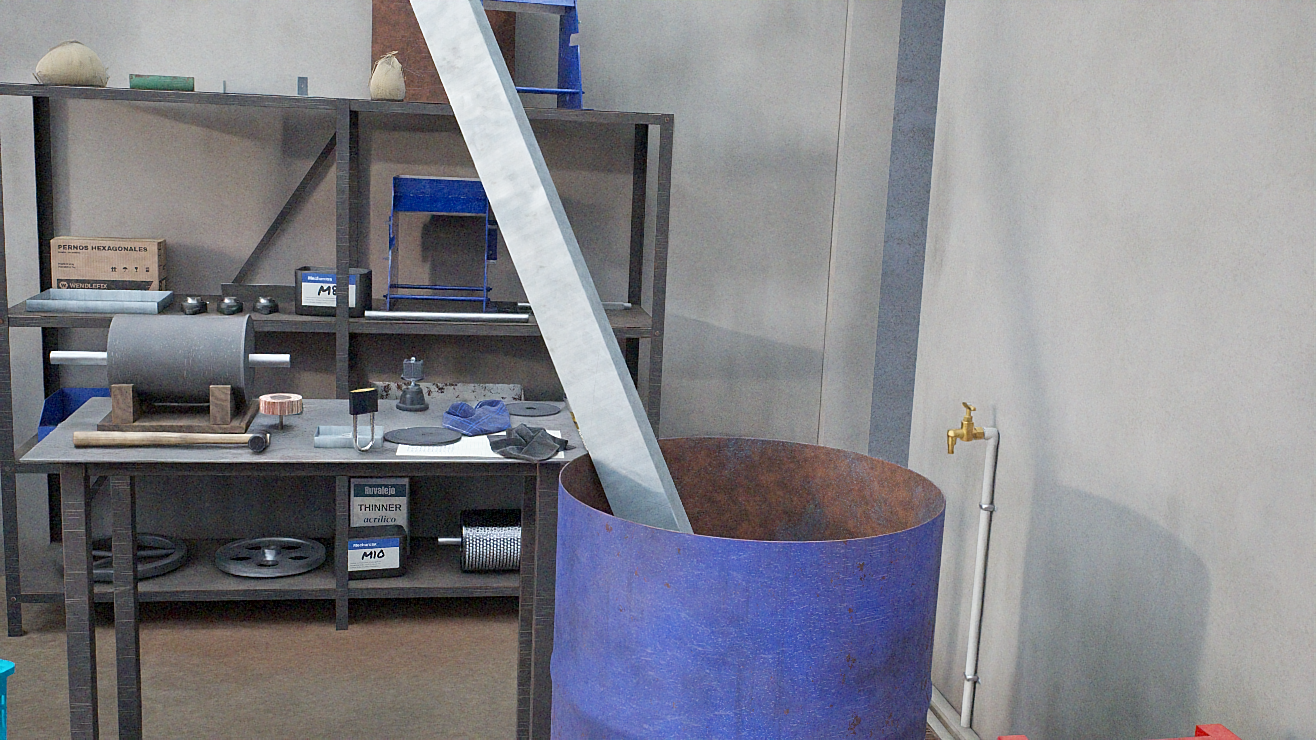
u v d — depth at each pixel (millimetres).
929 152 4114
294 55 3792
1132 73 2395
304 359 3957
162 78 3334
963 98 3154
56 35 3675
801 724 1778
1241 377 2062
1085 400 2551
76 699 2375
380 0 3753
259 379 3946
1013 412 2863
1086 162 2559
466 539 3724
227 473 2348
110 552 3732
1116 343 2439
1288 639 1941
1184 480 2214
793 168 4101
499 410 2688
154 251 3670
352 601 3866
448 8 2154
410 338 3999
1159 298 2297
